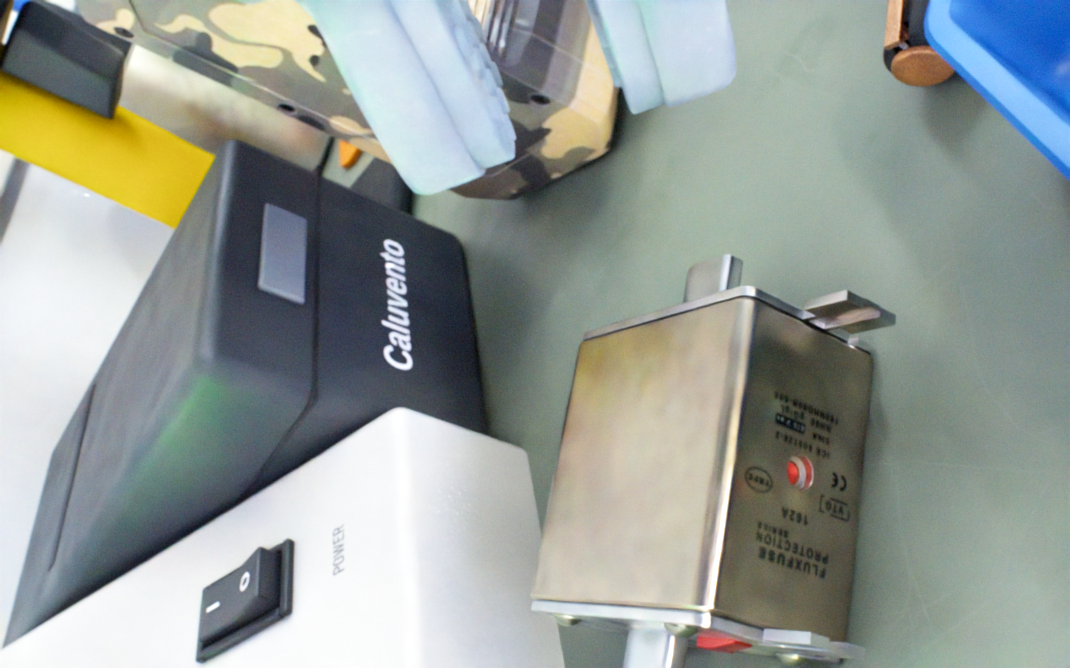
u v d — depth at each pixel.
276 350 0.241
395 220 0.309
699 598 0.143
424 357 0.271
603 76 0.253
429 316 0.285
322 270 0.271
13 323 0.440
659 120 0.254
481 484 0.234
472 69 0.093
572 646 0.211
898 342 0.168
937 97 0.179
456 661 0.196
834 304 0.155
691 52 0.092
